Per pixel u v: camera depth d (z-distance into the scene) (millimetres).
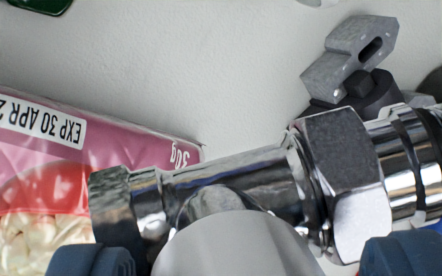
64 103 291
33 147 252
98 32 301
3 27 282
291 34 349
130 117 317
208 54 329
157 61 317
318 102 357
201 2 322
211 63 331
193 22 322
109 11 302
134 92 315
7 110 245
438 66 403
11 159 252
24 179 254
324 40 360
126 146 272
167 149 281
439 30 397
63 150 259
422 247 100
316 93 355
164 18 315
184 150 293
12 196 256
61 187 260
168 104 325
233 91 340
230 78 338
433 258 97
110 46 305
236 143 347
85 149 265
